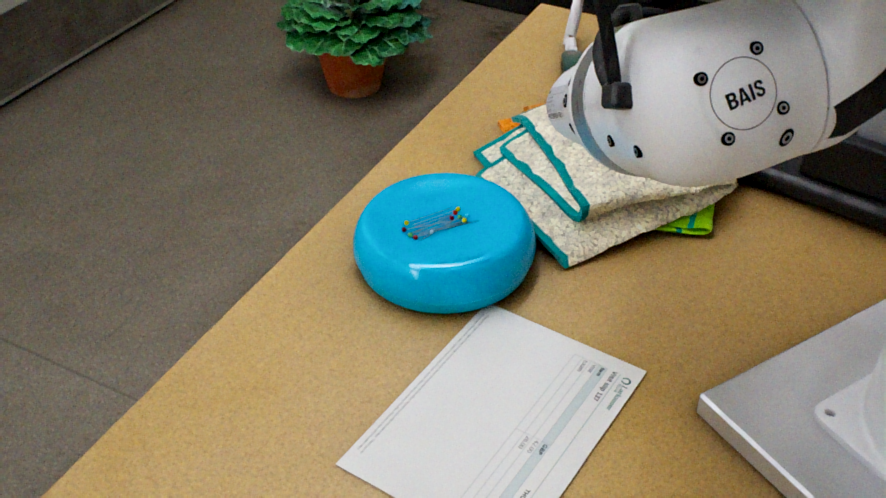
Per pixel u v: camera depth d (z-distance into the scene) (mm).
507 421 530
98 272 1768
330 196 1948
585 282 620
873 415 492
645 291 613
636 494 495
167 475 503
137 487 497
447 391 547
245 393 547
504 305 603
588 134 482
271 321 591
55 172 2010
